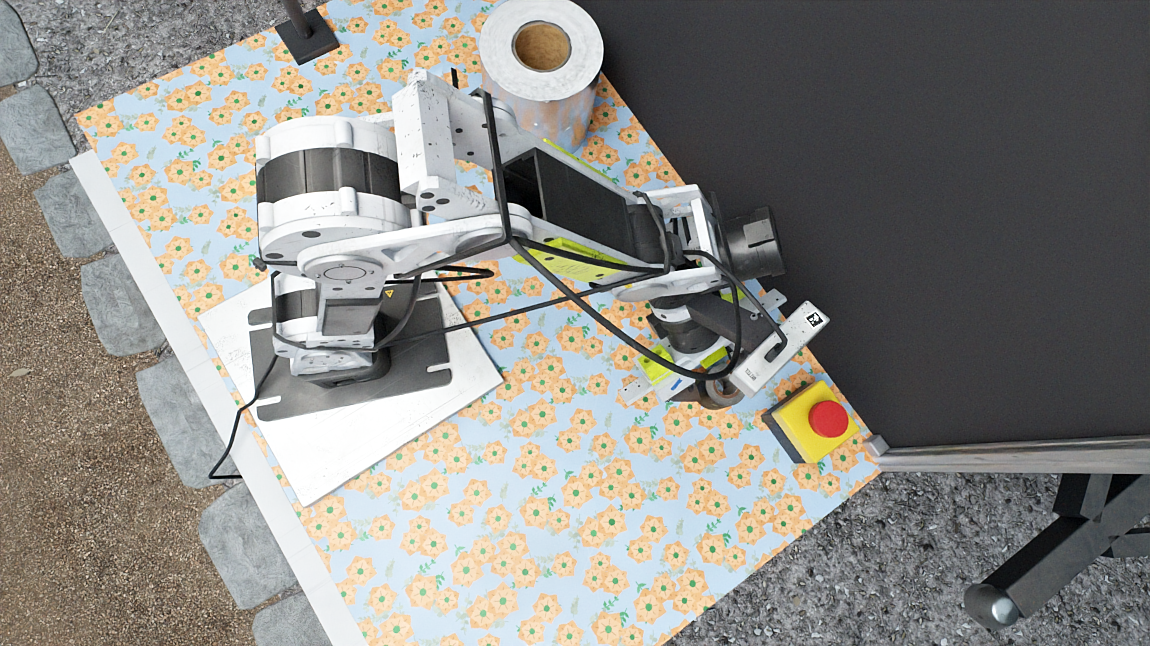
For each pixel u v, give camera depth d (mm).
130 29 1678
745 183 666
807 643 1431
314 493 641
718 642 1416
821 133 528
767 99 563
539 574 653
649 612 653
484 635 634
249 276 707
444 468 672
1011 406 511
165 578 1353
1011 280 445
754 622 1433
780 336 439
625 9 686
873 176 503
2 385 1425
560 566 657
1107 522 1150
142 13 1693
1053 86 352
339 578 636
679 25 617
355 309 418
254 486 654
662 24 641
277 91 768
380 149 322
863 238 553
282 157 307
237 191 731
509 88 640
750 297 440
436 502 663
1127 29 309
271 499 652
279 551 1380
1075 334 425
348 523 650
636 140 794
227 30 1702
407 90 289
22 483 1377
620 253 419
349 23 801
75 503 1376
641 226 465
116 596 1337
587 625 645
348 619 630
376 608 632
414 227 310
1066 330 429
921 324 549
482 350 694
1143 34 305
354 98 775
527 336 717
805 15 475
